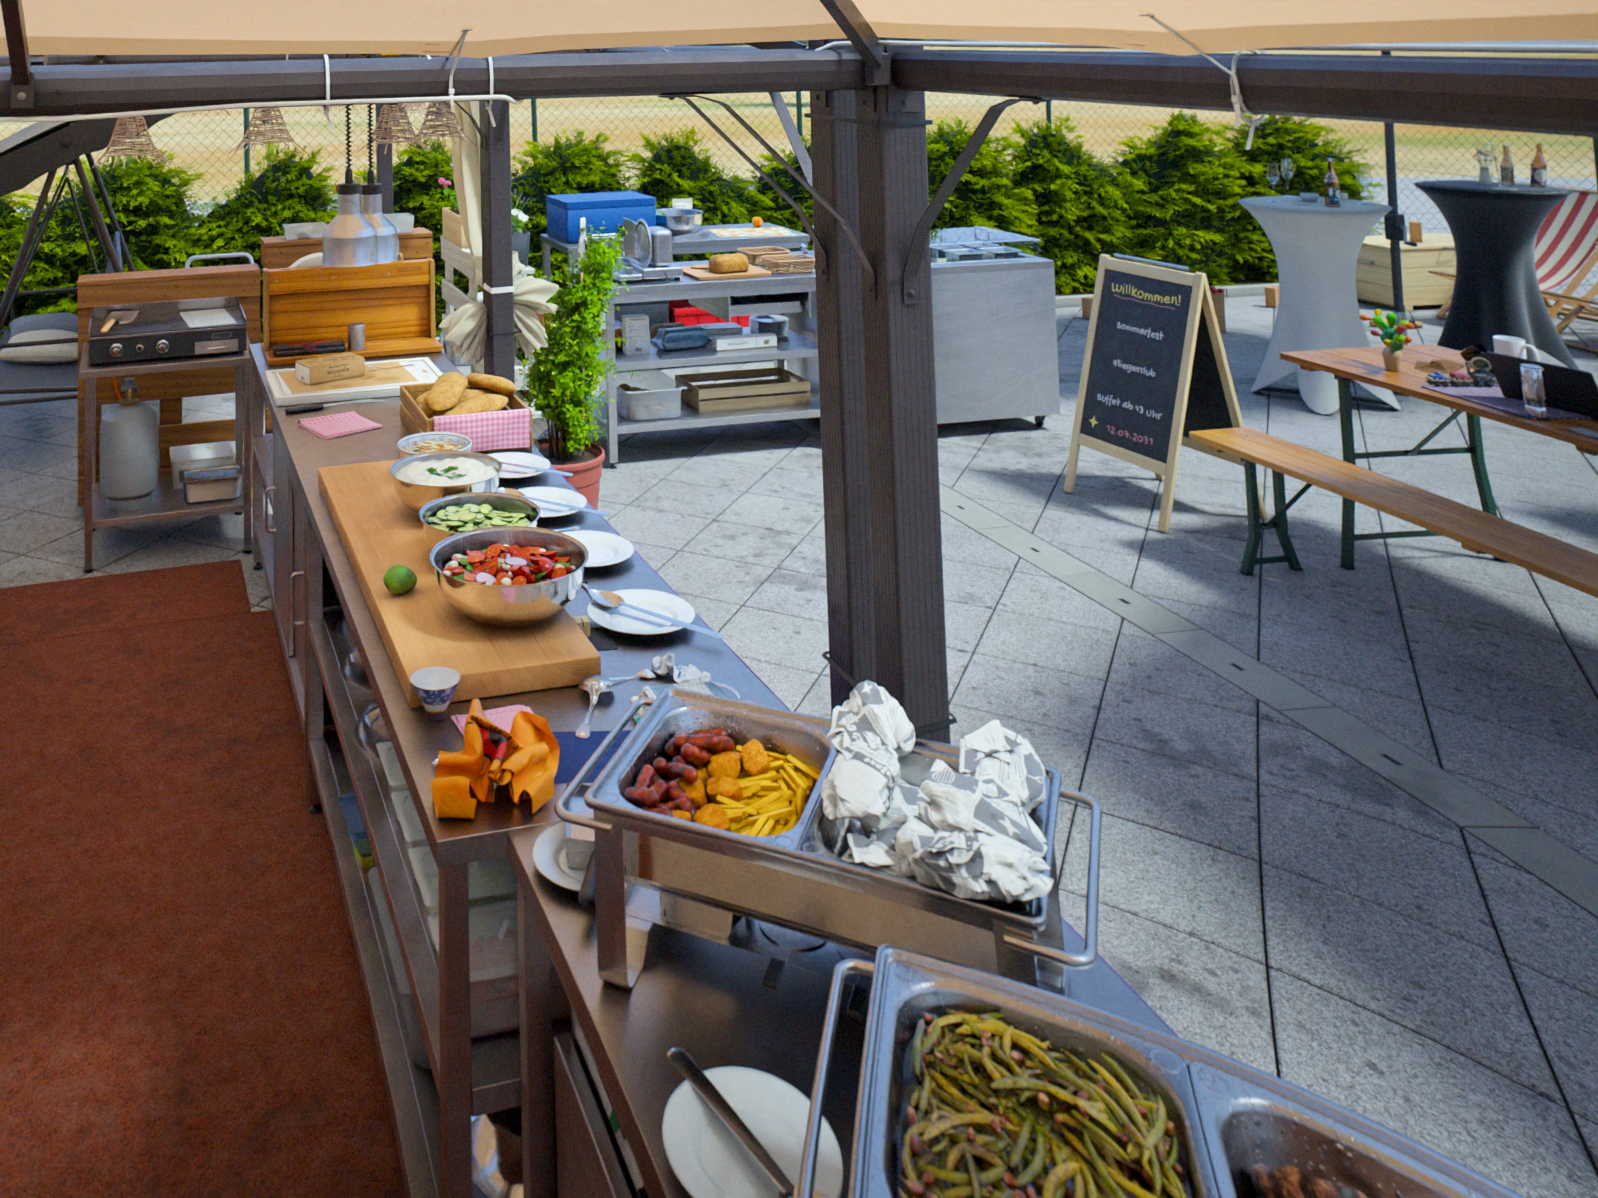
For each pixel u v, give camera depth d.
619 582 3.189
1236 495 6.382
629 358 6.924
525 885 2.128
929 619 2.447
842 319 2.633
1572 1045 3.329
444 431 4.118
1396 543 5.857
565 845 2.176
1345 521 5.586
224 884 3.595
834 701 2.681
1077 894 3.556
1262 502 6.080
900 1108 1.446
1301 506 6.255
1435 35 1.406
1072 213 11.068
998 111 2.209
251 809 3.921
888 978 1.561
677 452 7.050
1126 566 5.559
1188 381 5.971
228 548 5.880
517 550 3.020
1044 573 5.487
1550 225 10.145
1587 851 3.958
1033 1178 1.384
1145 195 11.145
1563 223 10.090
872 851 1.796
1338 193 7.715
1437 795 4.091
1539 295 8.617
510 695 2.667
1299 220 7.743
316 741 3.881
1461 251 8.736
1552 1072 3.267
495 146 5.573
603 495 6.424
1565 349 8.579
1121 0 1.672
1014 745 1.895
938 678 2.448
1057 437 7.255
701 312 8.814
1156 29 1.709
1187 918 3.494
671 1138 1.643
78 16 2.033
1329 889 3.649
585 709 2.609
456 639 2.795
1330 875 3.702
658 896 2.012
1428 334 9.621
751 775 2.020
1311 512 6.183
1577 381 4.934
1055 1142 1.428
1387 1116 3.058
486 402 4.243
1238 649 4.870
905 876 1.770
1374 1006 3.309
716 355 6.964
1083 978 1.924
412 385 4.517
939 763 1.858
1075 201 11.083
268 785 4.038
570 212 8.680
